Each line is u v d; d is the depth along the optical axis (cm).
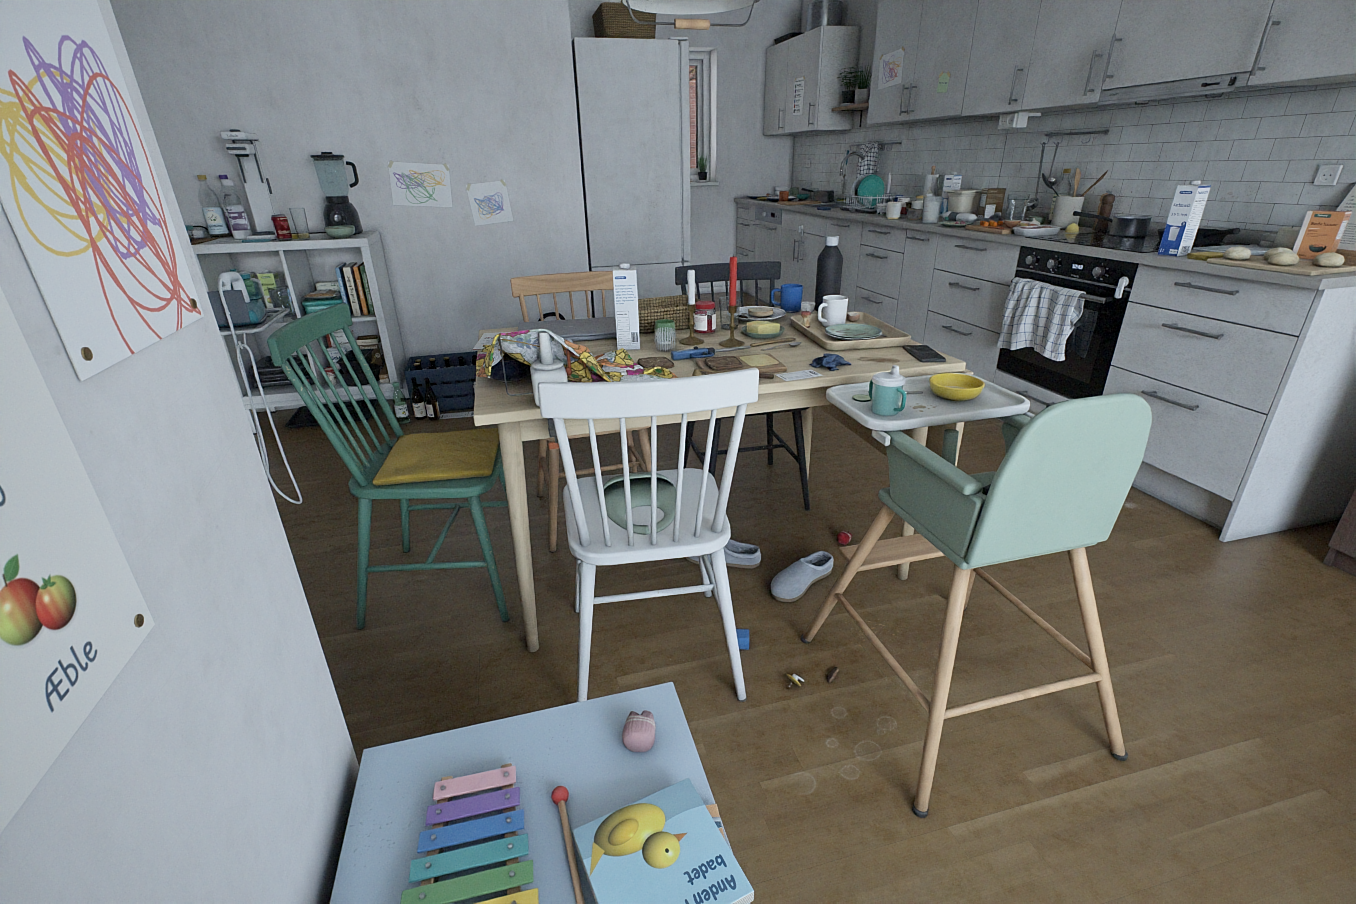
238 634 61.3
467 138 336.6
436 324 369.1
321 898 73.2
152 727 46.9
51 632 38.3
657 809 75.3
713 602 198.9
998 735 151.8
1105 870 123.4
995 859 125.5
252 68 303.1
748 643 178.5
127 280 50.6
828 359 171.0
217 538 59.7
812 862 125.4
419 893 68.1
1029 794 137.9
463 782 80.0
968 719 156.2
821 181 577.4
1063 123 330.5
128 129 53.7
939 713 131.1
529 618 175.4
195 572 55.2
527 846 72.4
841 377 166.0
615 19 347.0
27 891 35.0
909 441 137.4
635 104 355.4
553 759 85.8
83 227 46.2
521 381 166.9
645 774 83.4
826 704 161.1
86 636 41.1
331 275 345.4
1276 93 242.2
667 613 194.5
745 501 256.9
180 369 57.1
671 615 193.6
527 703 163.4
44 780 36.9
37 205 42.0
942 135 417.8
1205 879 121.8
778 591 197.3
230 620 60.2
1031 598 197.9
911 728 154.0
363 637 187.6
